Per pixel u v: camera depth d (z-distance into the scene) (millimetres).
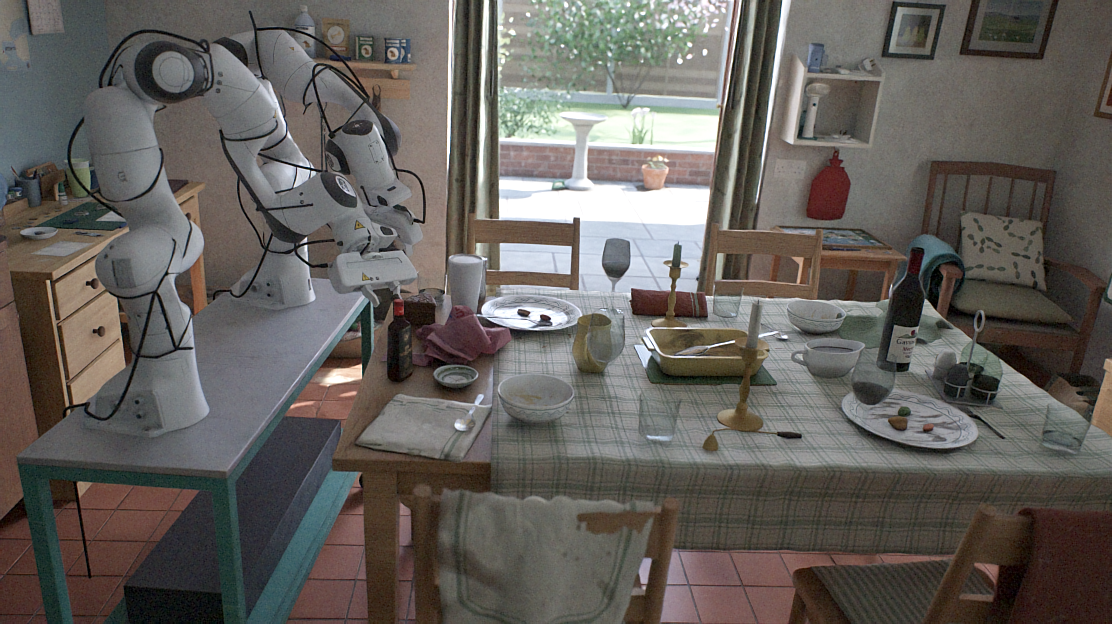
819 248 2650
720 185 4065
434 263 4046
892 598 1587
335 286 1705
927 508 1554
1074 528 1142
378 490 1541
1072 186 3879
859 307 2376
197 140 3788
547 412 1569
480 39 3793
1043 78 3877
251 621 1815
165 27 3614
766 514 1536
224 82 1514
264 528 1965
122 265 1415
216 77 1505
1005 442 1658
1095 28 3767
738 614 2253
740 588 2356
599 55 14306
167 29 3617
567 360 1921
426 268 4053
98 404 1589
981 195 4061
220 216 3914
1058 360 3927
